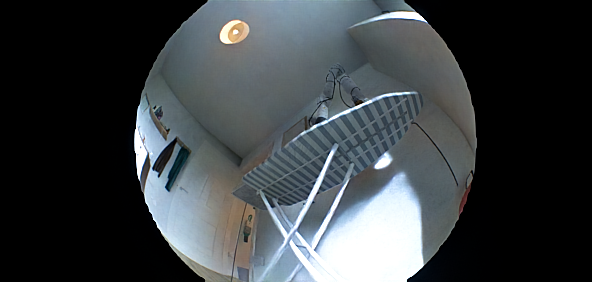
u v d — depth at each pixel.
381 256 0.354
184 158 1.476
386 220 0.472
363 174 0.731
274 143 1.956
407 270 0.172
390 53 0.732
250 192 0.796
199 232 1.007
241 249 1.475
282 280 0.498
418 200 0.412
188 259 0.400
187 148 1.657
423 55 0.375
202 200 1.351
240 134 2.326
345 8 1.113
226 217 1.526
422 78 0.548
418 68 0.521
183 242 0.634
